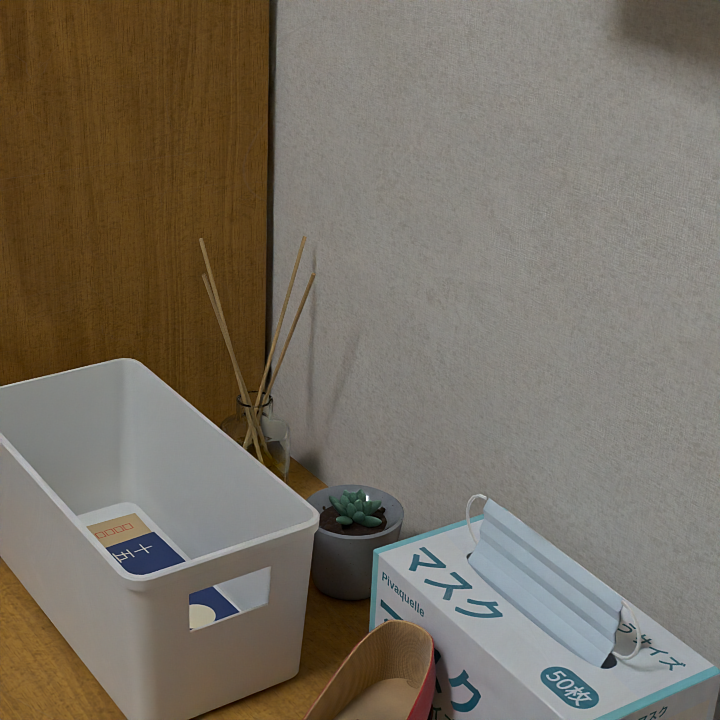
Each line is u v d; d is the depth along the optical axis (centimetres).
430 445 96.2
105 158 96.7
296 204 104.1
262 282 108.8
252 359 111.2
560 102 77.7
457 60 84.5
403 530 101.6
